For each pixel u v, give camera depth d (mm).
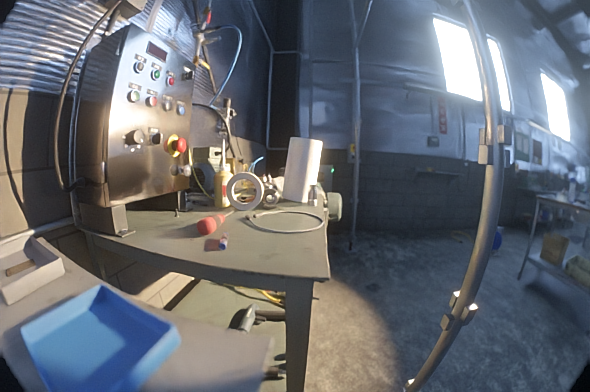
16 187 158
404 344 870
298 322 298
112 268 512
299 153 740
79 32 239
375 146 2851
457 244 2238
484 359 539
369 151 2871
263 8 1922
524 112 2332
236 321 688
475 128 2595
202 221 380
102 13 286
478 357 576
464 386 440
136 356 93
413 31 2488
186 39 809
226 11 1126
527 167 2485
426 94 2643
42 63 157
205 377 98
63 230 326
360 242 2544
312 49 2742
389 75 2675
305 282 287
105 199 303
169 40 689
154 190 444
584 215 408
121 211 344
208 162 779
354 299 1380
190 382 90
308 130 2923
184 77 500
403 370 685
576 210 510
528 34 1824
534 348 357
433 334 888
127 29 253
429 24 2411
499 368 417
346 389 633
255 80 2039
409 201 2897
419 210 2895
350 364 790
